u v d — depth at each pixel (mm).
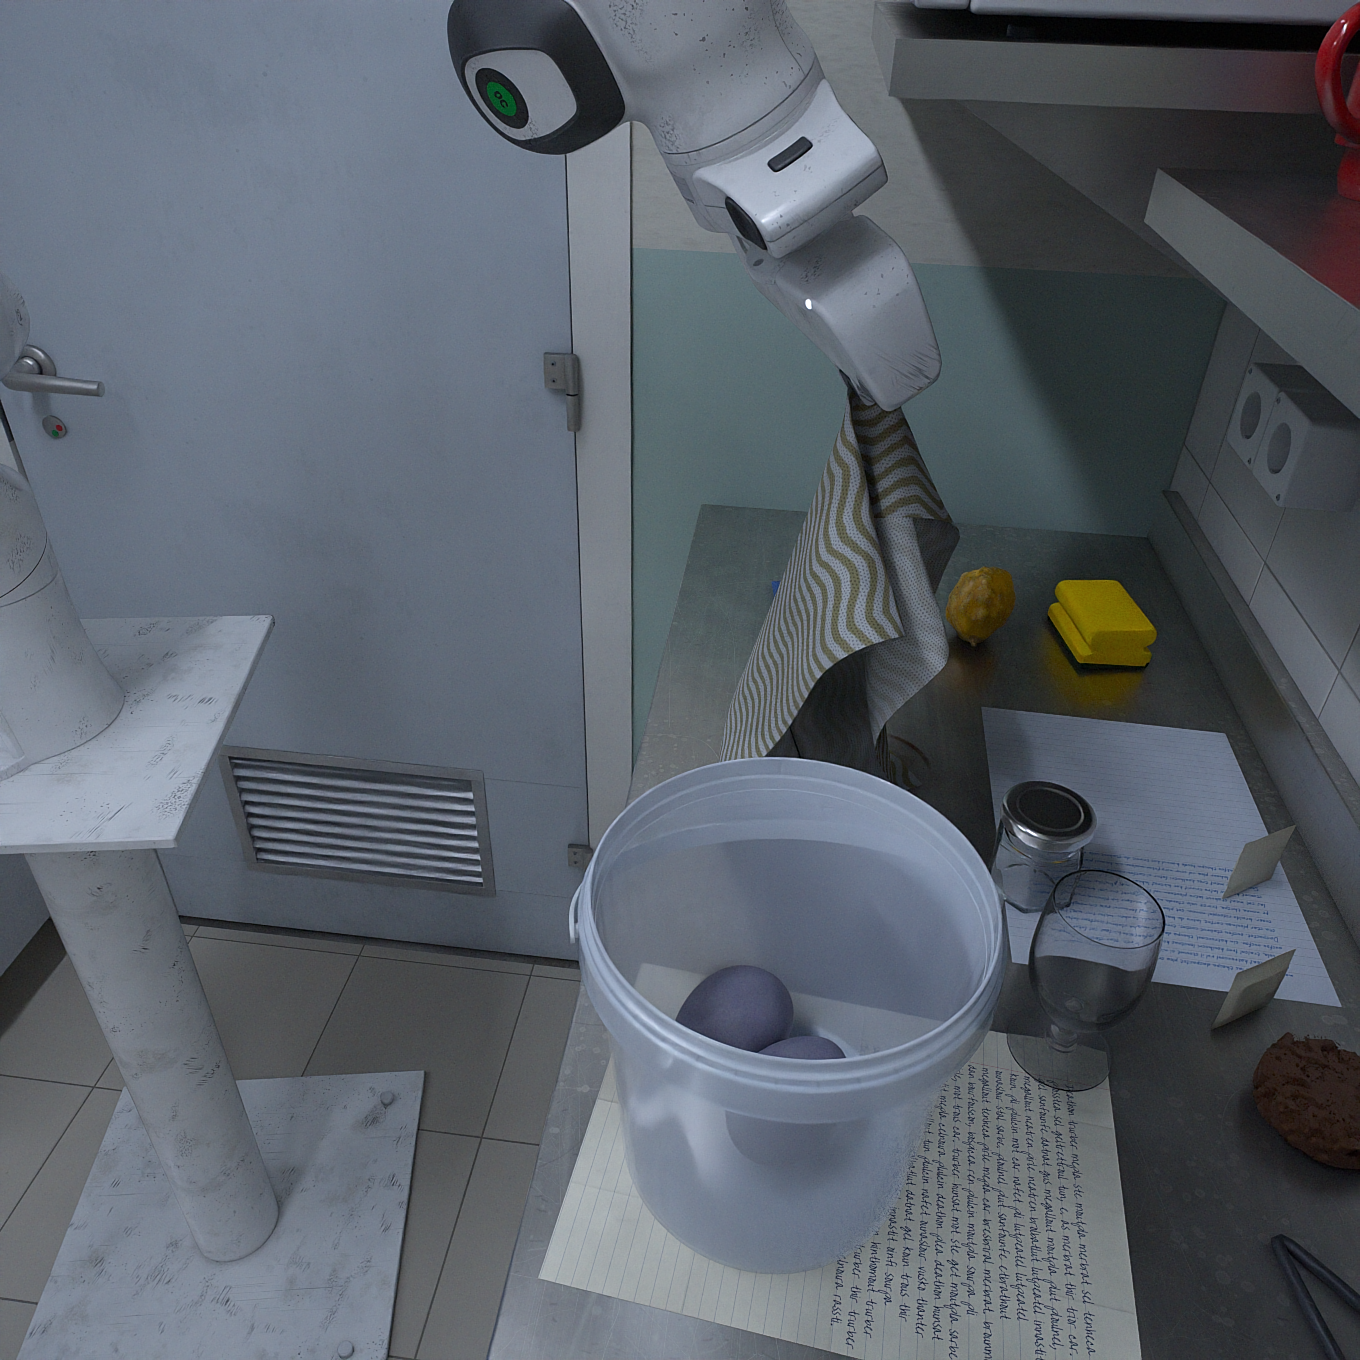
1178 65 604
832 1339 525
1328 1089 619
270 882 1831
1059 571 1179
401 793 1699
